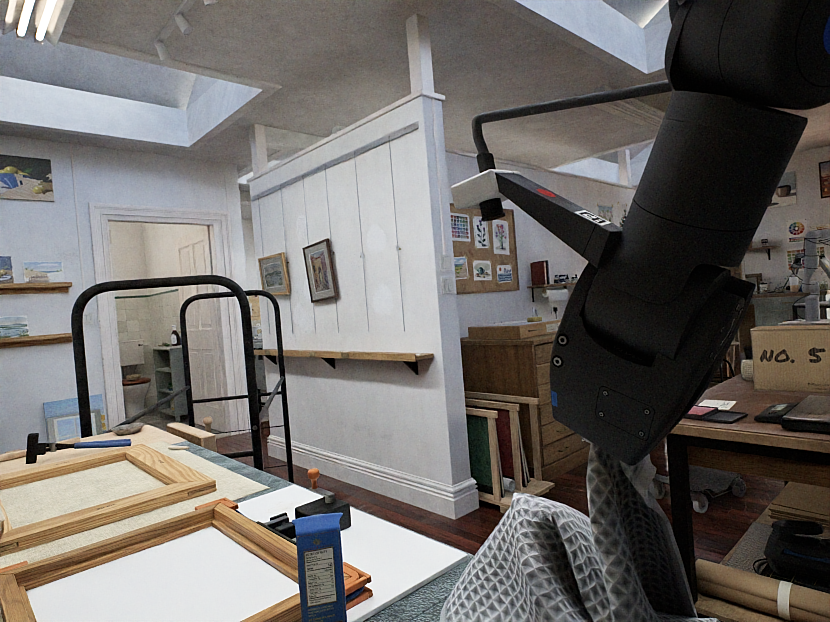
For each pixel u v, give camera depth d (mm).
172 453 1090
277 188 3815
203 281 1573
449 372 2742
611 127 4937
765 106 254
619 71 3667
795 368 1635
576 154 5819
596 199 5214
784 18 220
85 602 514
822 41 225
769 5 225
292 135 4338
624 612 329
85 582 554
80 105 3957
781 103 242
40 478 967
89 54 3825
